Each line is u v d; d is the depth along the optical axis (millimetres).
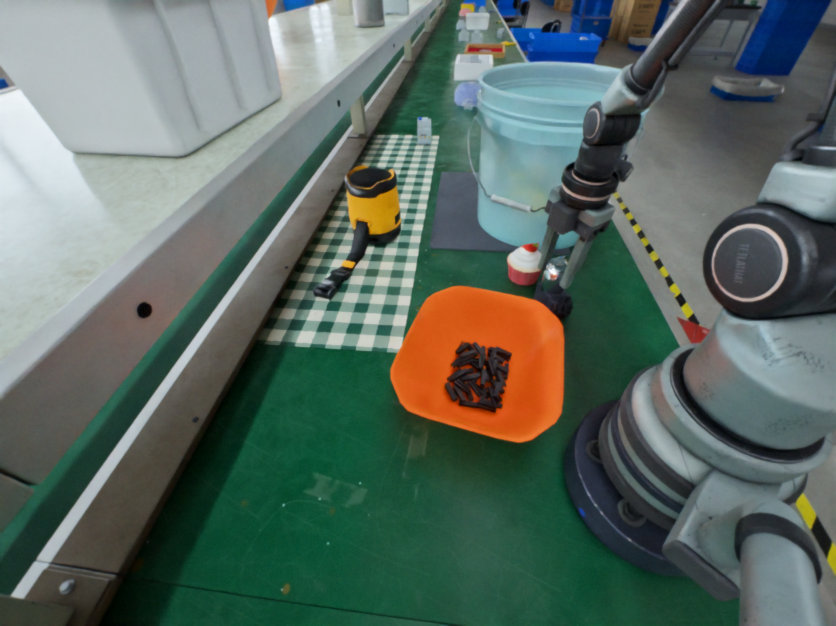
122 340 156
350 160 1077
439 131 1284
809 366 209
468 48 2507
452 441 454
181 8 233
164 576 355
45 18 201
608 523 345
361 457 441
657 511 315
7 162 262
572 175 458
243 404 497
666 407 282
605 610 331
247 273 693
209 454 446
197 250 199
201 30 252
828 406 206
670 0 7595
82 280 158
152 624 328
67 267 165
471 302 574
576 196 450
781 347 215
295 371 536
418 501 404
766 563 149
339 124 1362
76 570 349
